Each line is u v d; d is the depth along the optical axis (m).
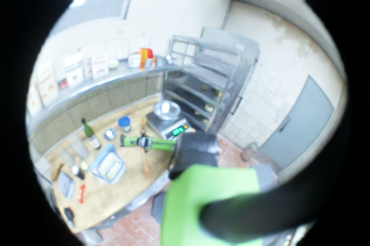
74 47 0.213
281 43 0.835
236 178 0.146
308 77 0.716
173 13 0.614
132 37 0.541
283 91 1.165
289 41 0.707
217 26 1.170
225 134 2.274
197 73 0.970
